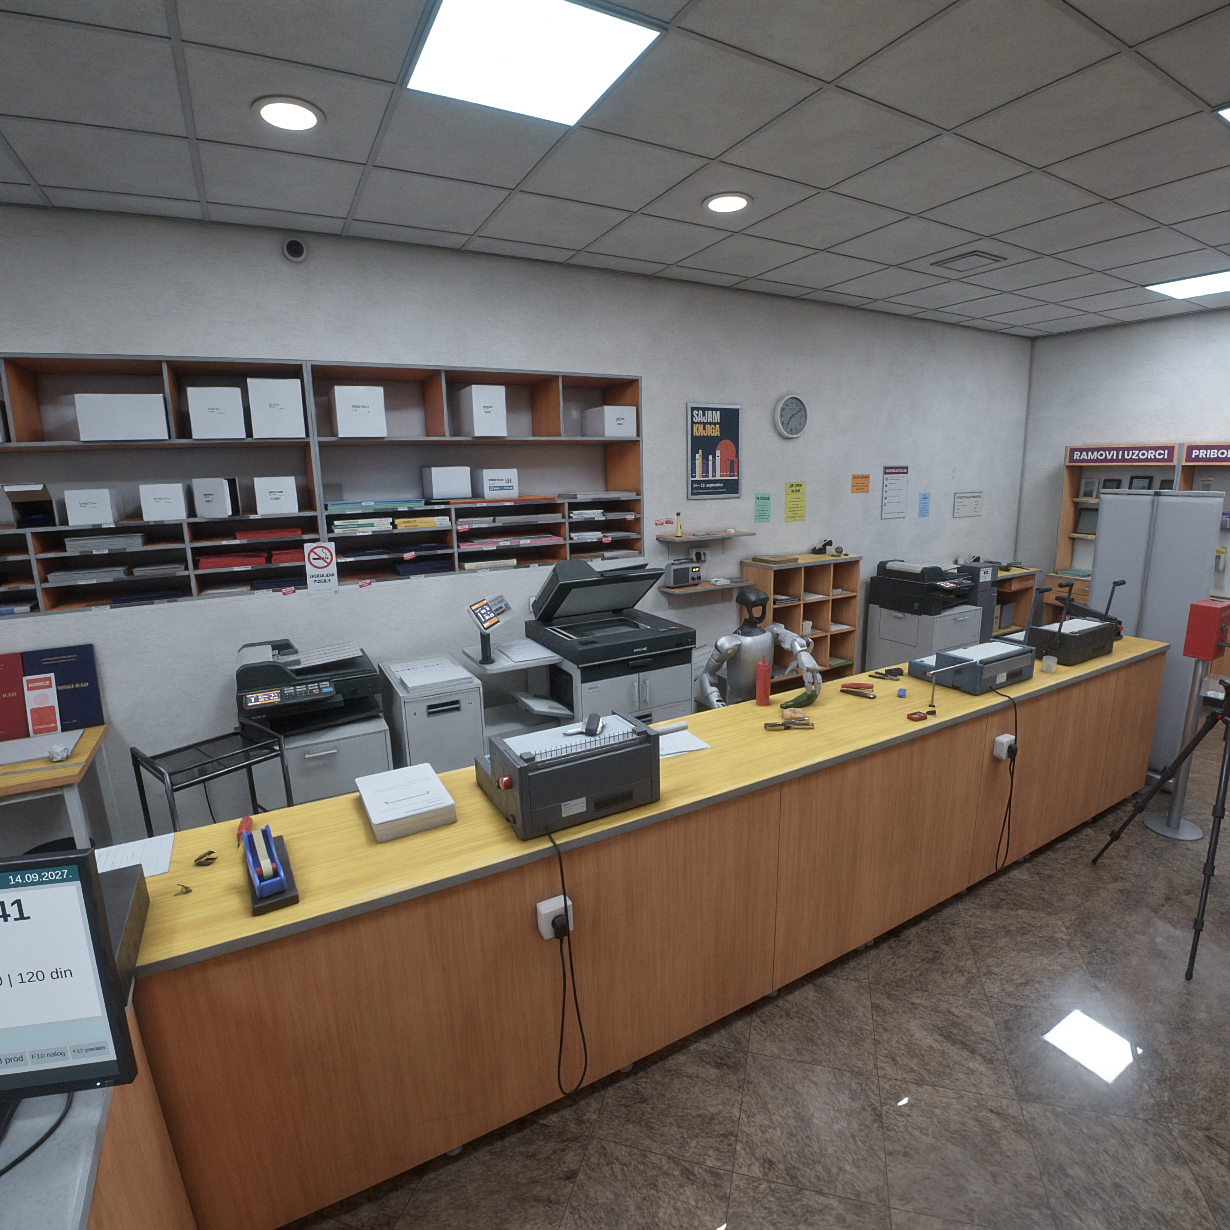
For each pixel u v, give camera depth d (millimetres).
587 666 3307
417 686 2984
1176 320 5004
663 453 4268
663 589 4359
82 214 2656
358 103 2010
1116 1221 1481
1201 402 4936
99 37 1595
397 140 2259
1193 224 3062
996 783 2686
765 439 4657
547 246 3416
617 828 1747
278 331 3103
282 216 2878
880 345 5060
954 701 2594
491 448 4200
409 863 1587
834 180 2670
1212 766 3842
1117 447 5259
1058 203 2869
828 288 4335
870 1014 2174
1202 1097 1780
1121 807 3431
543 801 1682
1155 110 2053
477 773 1985
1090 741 3059
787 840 2103
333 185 2594
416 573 3641
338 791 2909
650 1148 1744
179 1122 1326
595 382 4198
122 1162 1001
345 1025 1477
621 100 2054
